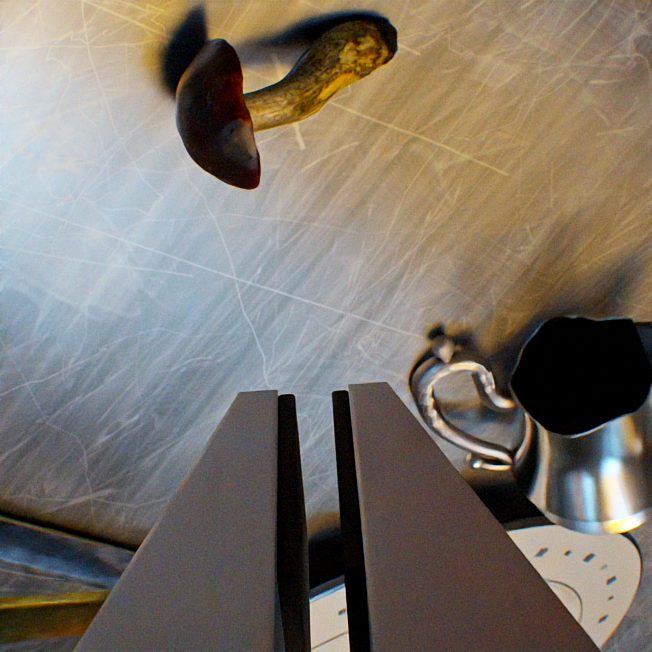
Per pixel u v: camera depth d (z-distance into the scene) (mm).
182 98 266
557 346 448
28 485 358
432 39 315
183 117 266
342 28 289
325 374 394
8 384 325
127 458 373
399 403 129
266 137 309
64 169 285
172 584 104
